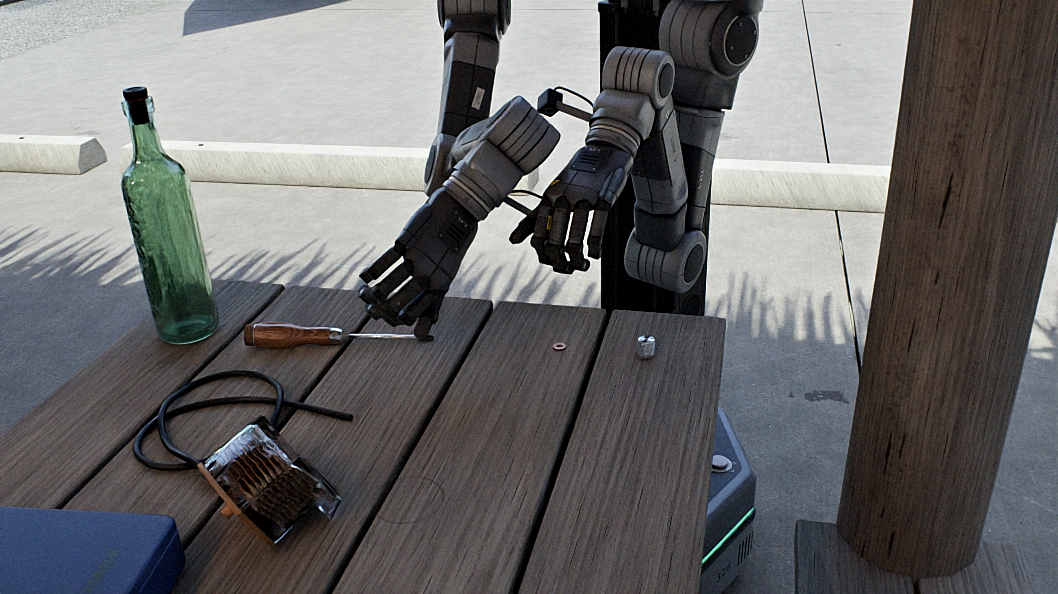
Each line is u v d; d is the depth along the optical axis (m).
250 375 1.028
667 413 0.939
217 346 1.098
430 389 0.996
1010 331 0.967
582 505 0.817
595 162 0.997
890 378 1.040
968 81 0.862
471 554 0.767
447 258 0.979
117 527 0.735
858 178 3.309
